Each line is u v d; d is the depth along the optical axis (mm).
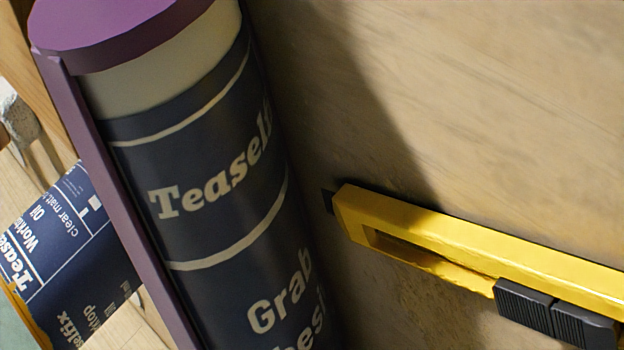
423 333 212
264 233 188
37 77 335
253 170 178
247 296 193
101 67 143
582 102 114
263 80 198
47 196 454
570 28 107
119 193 166
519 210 144
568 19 106
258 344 206
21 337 730
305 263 210
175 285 191
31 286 419
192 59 153
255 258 189
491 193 148
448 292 185
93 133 155
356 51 158
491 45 124
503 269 144
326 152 195
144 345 675
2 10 322
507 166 139
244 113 170
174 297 190
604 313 125
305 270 210
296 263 204
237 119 168
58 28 150
